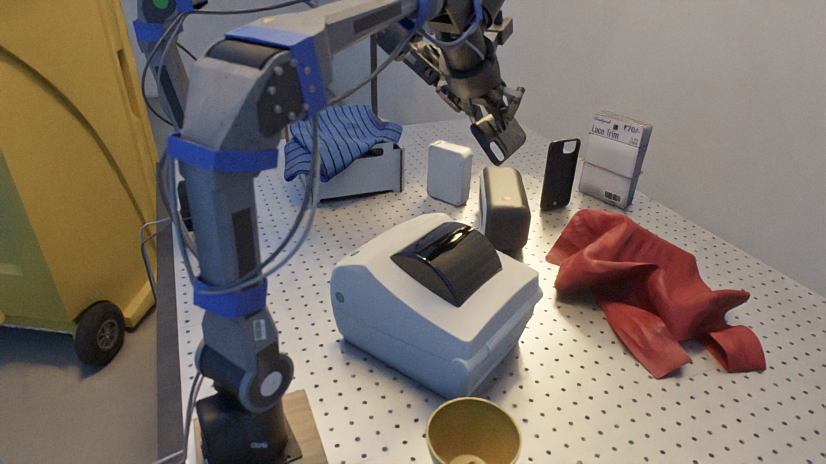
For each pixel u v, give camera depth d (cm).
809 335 82.3
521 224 96.0
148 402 160.4
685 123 134.6
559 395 70.7
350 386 71.2
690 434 65.6
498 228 96.7
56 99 146.8
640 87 145.9
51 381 166.6
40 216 144.9
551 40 176.8
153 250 198.4
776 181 115.9
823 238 109.0
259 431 55.8
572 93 171.9
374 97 150.0
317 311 84.7
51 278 151.3
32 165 140.8
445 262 66.6
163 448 62.6
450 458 61.2
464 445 61.9
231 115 41.1
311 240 103.4
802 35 105.8
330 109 136.5
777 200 116.4
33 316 160.5
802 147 109.6
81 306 163.4
